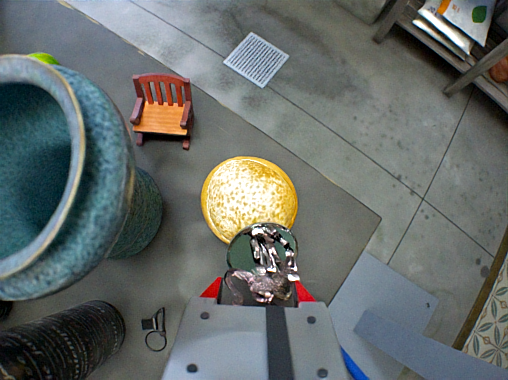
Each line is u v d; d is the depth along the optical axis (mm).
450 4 1133
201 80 1339
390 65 1441
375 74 1421
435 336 1197
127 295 329
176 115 349
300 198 367
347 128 1350
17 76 149
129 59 385
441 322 1211
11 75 149
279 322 184
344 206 369
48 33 385
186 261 342
